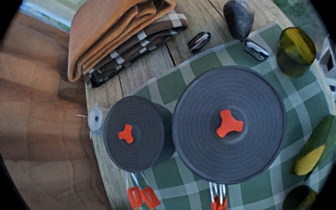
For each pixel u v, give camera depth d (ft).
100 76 1.443
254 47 0.943
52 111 1.310
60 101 1.543
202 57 1.151
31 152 0.953
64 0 1.389
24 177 0.774
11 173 0.658
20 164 0.766
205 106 0.732
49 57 1.541
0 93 0.772
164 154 0.976
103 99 1.549
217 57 1.099
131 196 0.960
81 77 1.993
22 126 0.986
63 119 1.422
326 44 1.112
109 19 0.920
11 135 0.847
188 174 1.051
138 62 1.424
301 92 0.784
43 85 1.358
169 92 1.225
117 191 1.297
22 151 0.866
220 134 0.642
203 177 0.667
